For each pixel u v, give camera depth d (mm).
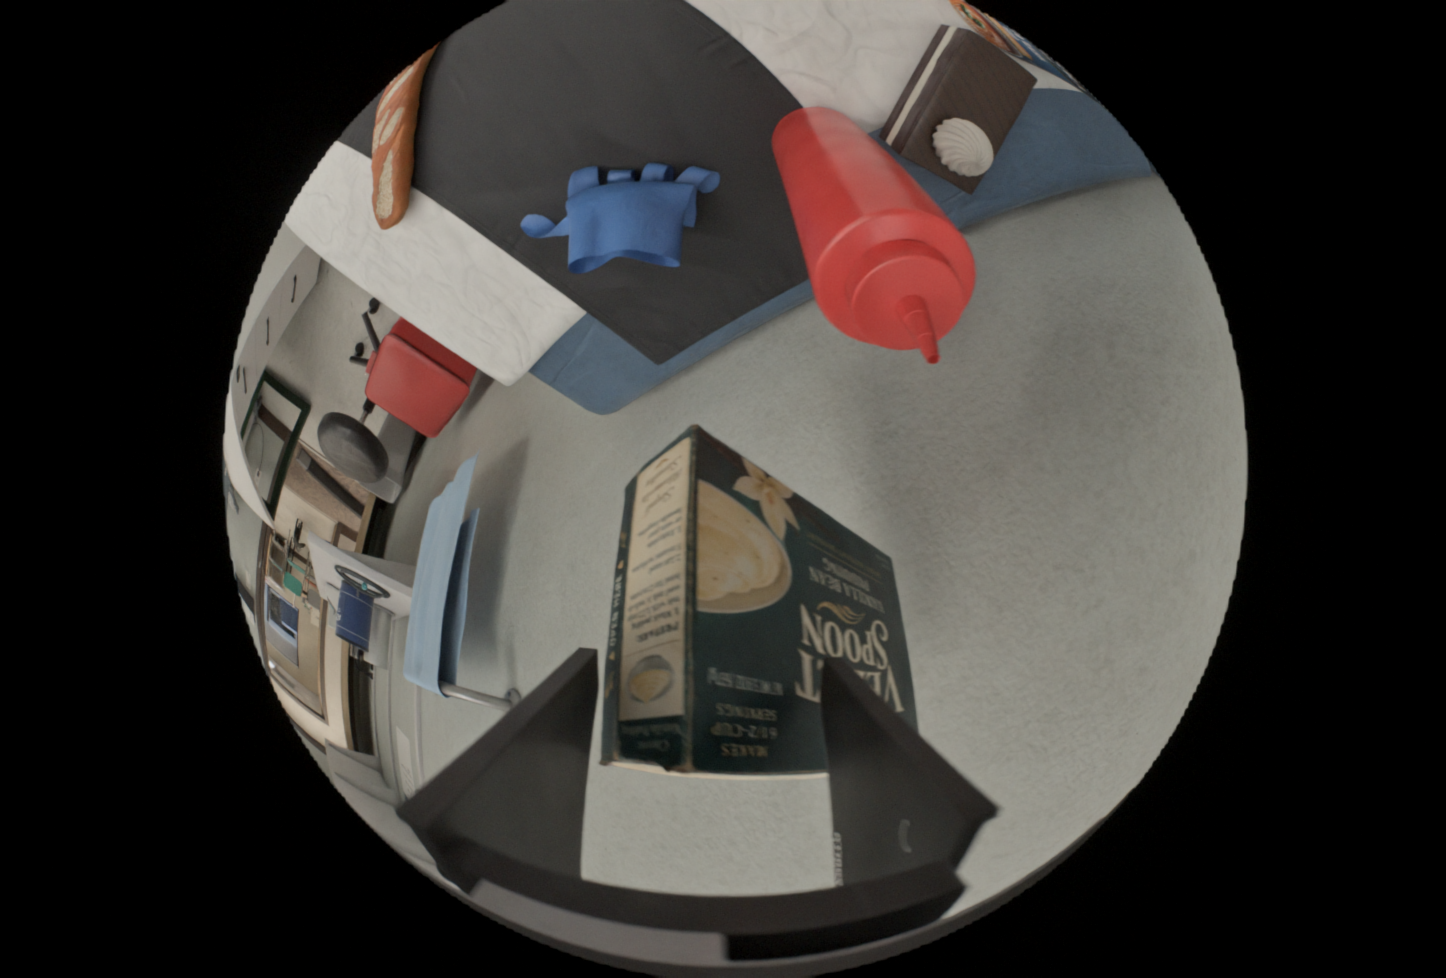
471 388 1241
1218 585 78
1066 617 158
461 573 481
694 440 122
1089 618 149
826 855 166
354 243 207
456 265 266
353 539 2841
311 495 2350
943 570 216
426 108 138
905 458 259
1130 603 133
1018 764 136
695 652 85
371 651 714
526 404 739
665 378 399
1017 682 161
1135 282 175
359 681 1590
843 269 123
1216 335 103
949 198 235
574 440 541
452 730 486
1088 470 178
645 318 333
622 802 263
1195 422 125
